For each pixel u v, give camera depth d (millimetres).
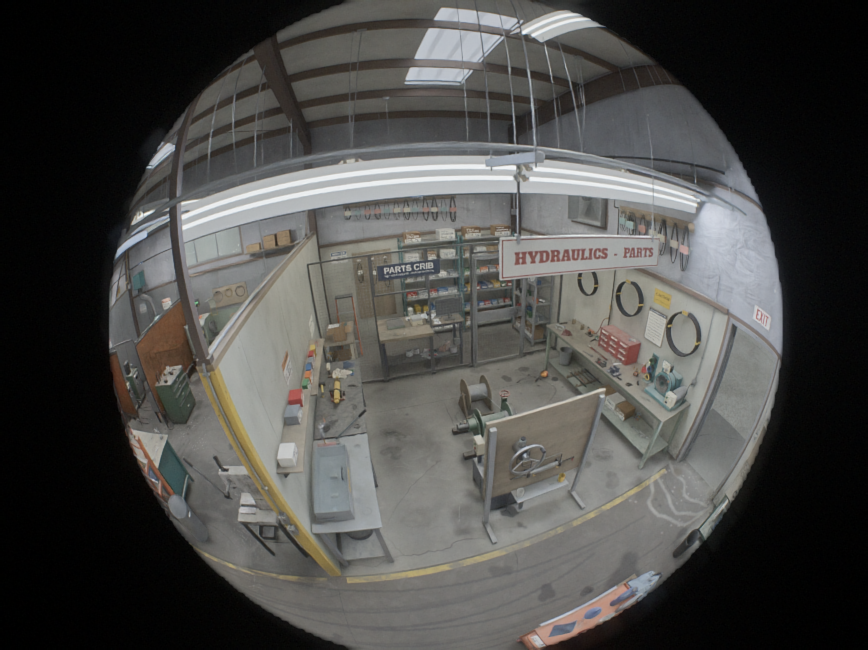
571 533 2792
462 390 4977
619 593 1322
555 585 2188
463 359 6449
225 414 1441
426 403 5217
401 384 5740
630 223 3753
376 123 5705
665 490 2958
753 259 1922
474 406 5090
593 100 3665
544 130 5355
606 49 2299
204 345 1306
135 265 4806
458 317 5933
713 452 3193
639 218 3743
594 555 2430
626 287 4310
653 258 1932
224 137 4130
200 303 5984
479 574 2472
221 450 3924
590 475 3538
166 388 3962
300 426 2356
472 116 5785
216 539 2315
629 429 3925
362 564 2574
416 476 3809
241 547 2385
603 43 2129
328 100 4056
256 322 2151
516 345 6861
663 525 2457
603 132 3870
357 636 1570
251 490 2169
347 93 4092
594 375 5389
